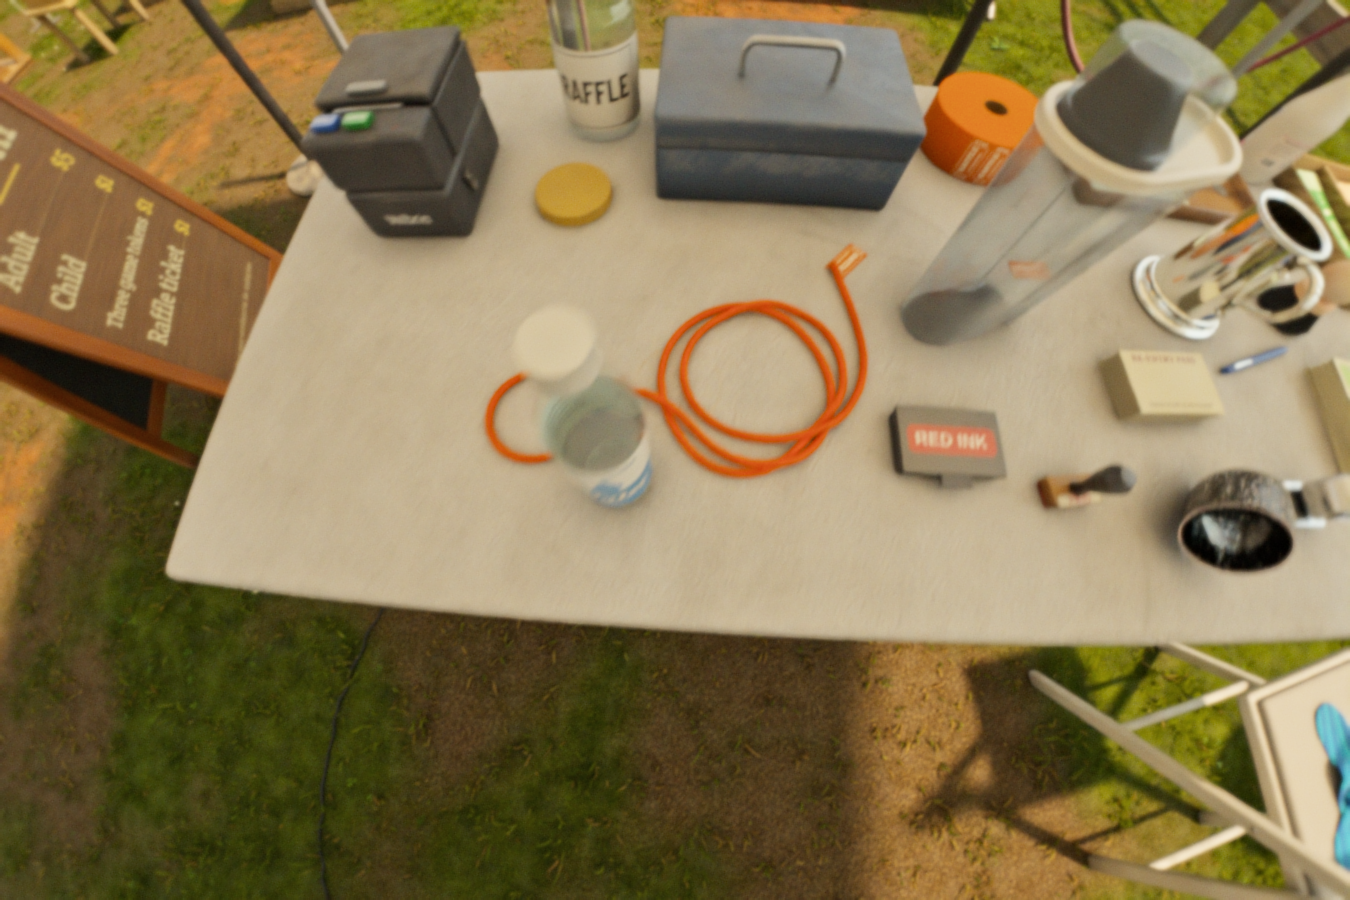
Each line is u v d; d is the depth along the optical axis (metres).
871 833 0.876
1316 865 0.427
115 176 0.779
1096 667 0.965
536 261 0.433
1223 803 0.552
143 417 0.987
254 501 0.359
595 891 0.851
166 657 0.990
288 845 0.870
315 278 0.434
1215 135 0.223
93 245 0.718
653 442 0.371
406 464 0.368
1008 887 0.832
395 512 0.355
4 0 2.484
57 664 0.980
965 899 0.829
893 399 0.381
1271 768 0.521
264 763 0.923
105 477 1.149
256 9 1.994
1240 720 0.910
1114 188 0.208
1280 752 0.516
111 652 0.994
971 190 0.460
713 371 0.391
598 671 0.987
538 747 0.939
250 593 1.045
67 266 0.666
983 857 0.853
